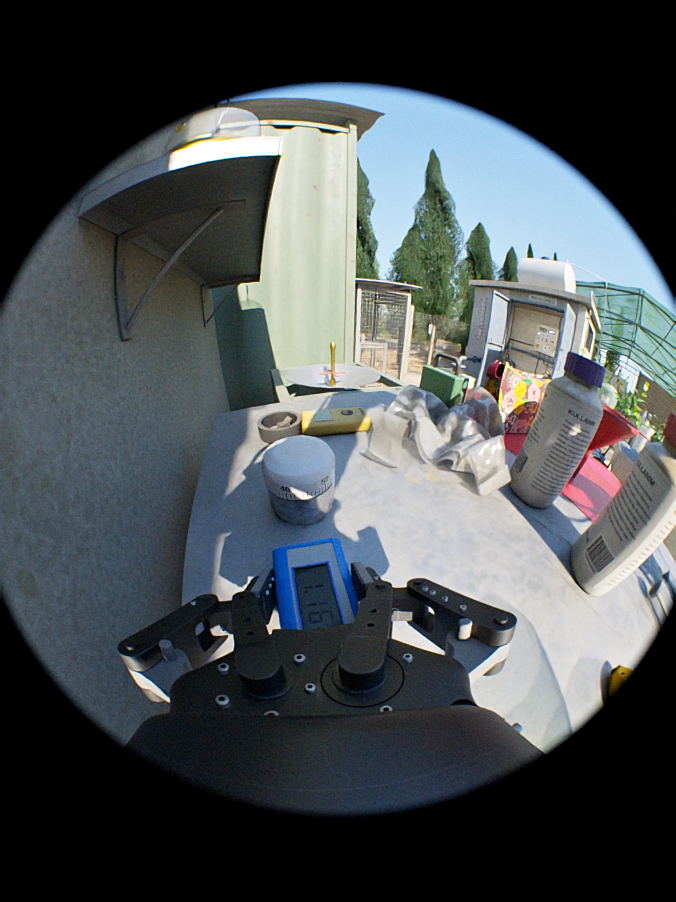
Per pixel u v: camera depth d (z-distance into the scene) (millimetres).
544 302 2005
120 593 94
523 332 3765
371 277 4699
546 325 3047
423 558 148
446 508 191
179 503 280
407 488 216
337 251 703
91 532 88
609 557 62
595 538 86
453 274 5016
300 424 294
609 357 6892
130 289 137
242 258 370
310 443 173
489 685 55
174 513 255
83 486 90
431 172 2509
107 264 75
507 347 3872
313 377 781
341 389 600
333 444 285
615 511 70
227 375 883
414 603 80
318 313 874
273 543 160
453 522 176
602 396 1966
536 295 2087
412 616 79
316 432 294
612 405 1791
